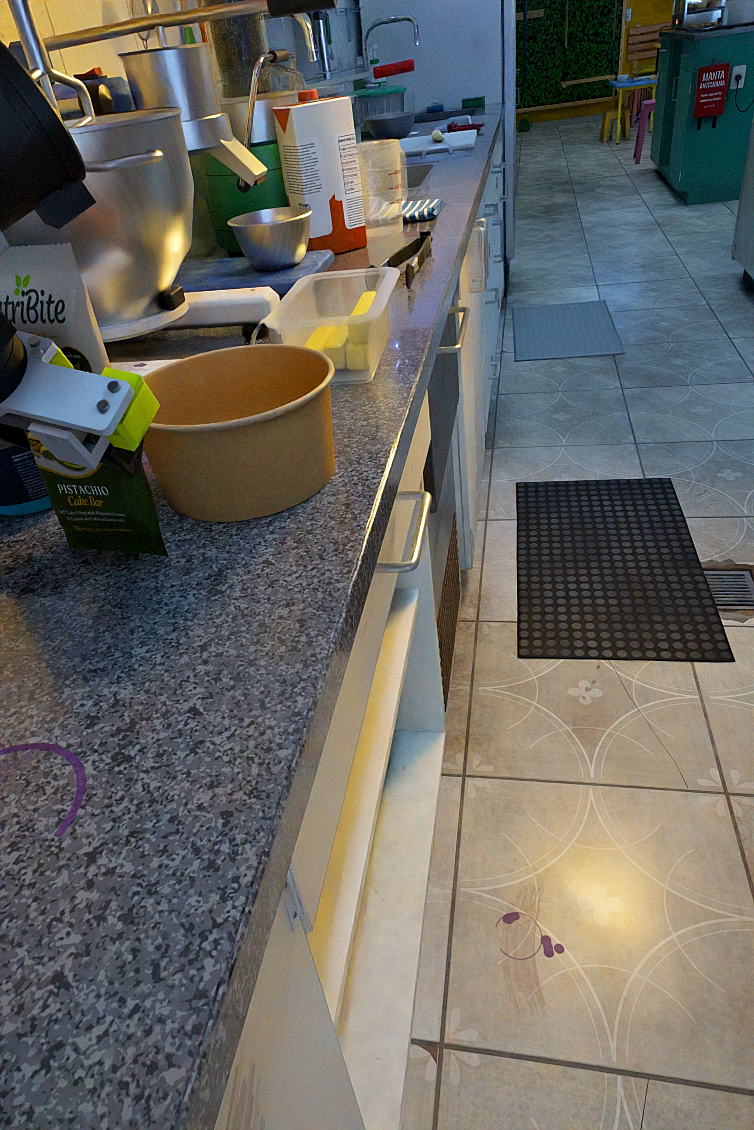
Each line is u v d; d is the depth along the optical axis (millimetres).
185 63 855
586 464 2350
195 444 466
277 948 408
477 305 1953
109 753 343
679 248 4284
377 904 1110
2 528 537
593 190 6011
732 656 1582
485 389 2287
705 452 2323
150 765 334
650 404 2653
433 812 1230
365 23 3274
